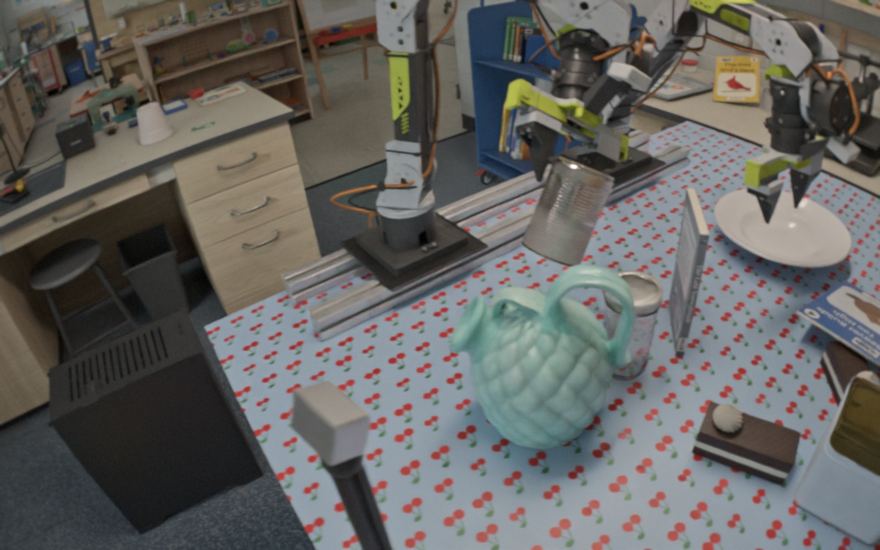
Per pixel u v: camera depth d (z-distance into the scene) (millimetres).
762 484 538
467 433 660
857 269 820
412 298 892
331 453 288
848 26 1342
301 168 3290
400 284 847
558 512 556
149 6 5024
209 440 1337
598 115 638
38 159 1868
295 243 2044
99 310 2270
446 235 921
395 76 736
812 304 705
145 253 2207
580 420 579
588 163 662
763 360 690
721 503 530
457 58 3293
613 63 583
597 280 532
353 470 317
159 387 1191
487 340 585
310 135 3766
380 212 878
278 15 3815
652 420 640
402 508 582
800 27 562
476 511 570
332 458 289
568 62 642
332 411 294
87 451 1142
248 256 1954
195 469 1350
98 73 8012
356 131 3718
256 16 3798
